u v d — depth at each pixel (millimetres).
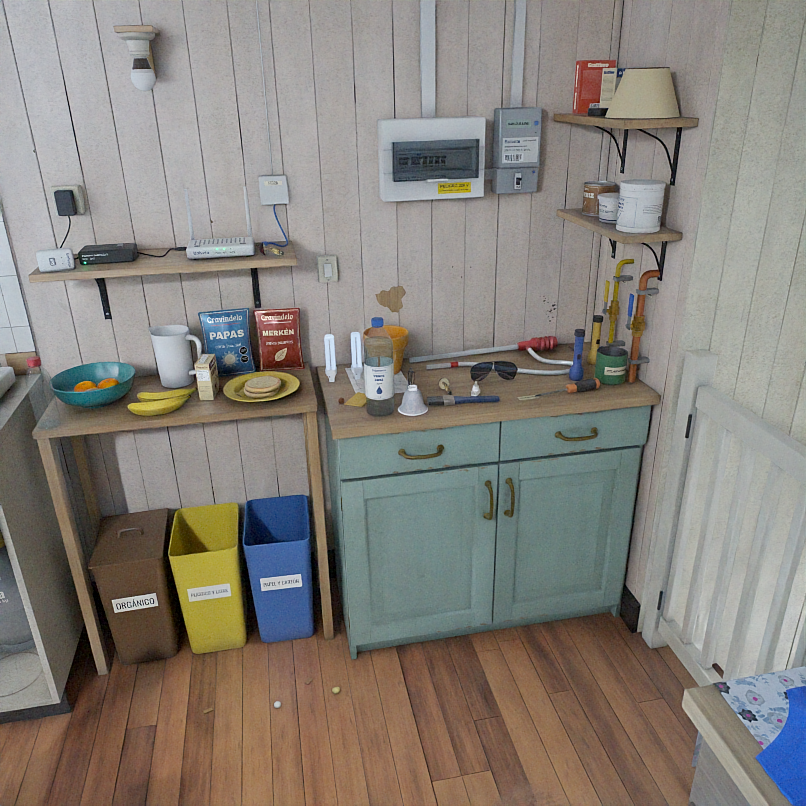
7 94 1839
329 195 2097
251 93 1948
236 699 2125
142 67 1753
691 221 1821
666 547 2113
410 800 1815
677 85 1823
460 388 2111
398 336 2253
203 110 1942
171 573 2305
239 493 2439
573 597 2309
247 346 2151
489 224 2226
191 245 1925
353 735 1999
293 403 1991
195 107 1937
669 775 1864
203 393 2015
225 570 2171
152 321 2146
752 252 1856
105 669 2218
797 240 1868
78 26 1810
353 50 1954
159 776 1894
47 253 1804
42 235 1991
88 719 2070
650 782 1846
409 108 2042
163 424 1919
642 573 2266
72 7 1791
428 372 2232
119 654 2235
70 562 2044
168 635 2242
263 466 2415
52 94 1858
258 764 1921
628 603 2341
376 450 1948
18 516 1844
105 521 2285
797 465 1552
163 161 1976
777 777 902
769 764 919
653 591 2215
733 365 1989
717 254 1839
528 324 2391
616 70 1942
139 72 1752
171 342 2042
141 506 2387
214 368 2042
